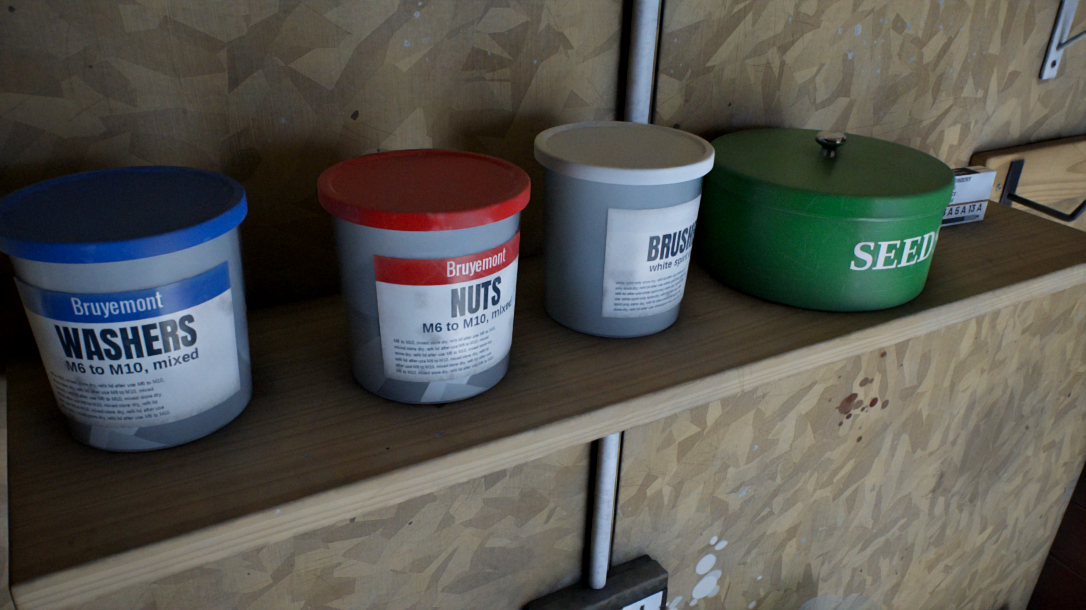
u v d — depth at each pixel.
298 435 0.410
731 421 0.837
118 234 0.350
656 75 0.619
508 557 0.751
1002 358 1.074
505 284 0.431
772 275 0.557
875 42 0.719
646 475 0.803
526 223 0.612
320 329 0.509
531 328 0.520
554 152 0.478
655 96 0.625
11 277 0.455
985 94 0.827
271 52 0.475
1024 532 1.359
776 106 0.691
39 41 0.417
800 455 0.926
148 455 0.392
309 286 0.545
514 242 0.427
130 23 0.434
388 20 0.501
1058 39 0.843
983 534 1.277
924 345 0.964
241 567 0.609
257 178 0.500
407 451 0.402
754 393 0.837
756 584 0.993
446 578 0.722
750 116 0.681
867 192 0.522
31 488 0.368
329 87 0.499
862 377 0.925
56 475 0.377
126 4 0.430
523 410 0.437
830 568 1.071
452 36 0.525
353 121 0.515
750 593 0.995
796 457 0.924
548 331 0.517
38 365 0.460
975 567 1.315
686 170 0.464
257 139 0.491
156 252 0.348
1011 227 0.718
